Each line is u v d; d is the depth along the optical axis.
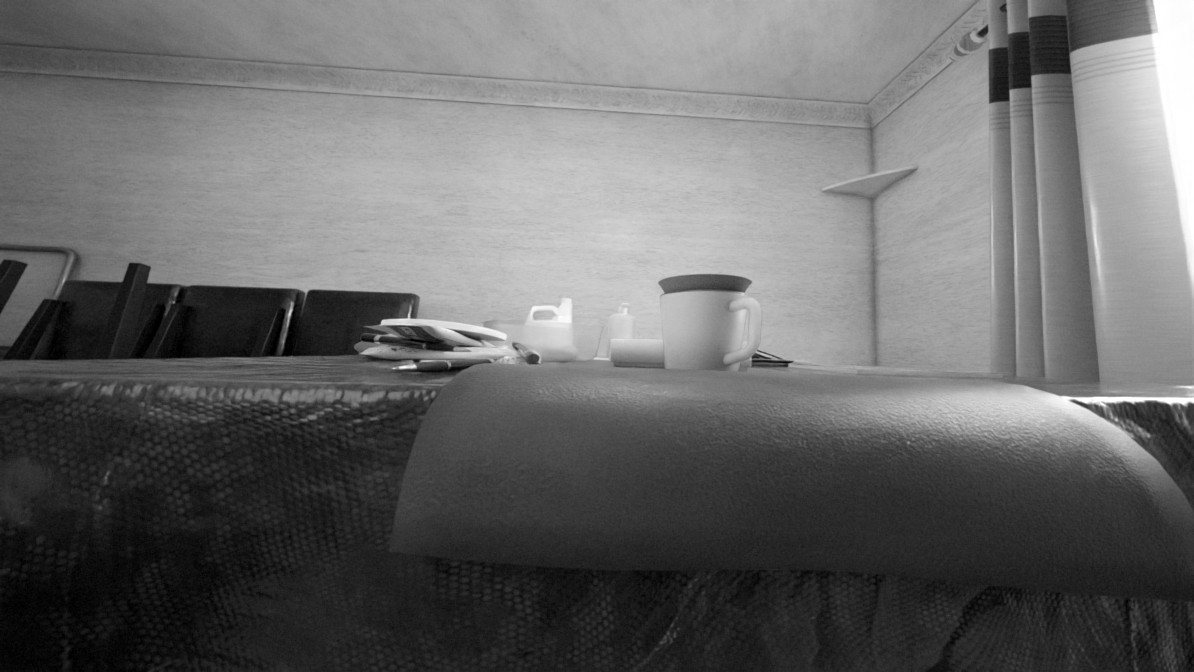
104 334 1.026
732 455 0.153
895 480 0.156
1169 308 0.812
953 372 0.557
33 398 0.152
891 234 1.791
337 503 0.155
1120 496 0.160
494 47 1.602
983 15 1.359
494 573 0.158
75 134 1.735
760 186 1.901
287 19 1.496
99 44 1.654
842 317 1.856
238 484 0.152
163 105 1.772
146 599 0.149
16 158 1.710
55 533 0.147
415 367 0.287
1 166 1.703
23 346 1.422
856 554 0.148
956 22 1.411
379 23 1.501
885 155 1.861
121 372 0.208
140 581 0.148
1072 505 0.156
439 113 1.844
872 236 1.908
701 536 0.140
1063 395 0.236
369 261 1.753
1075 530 0.152
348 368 0.316
